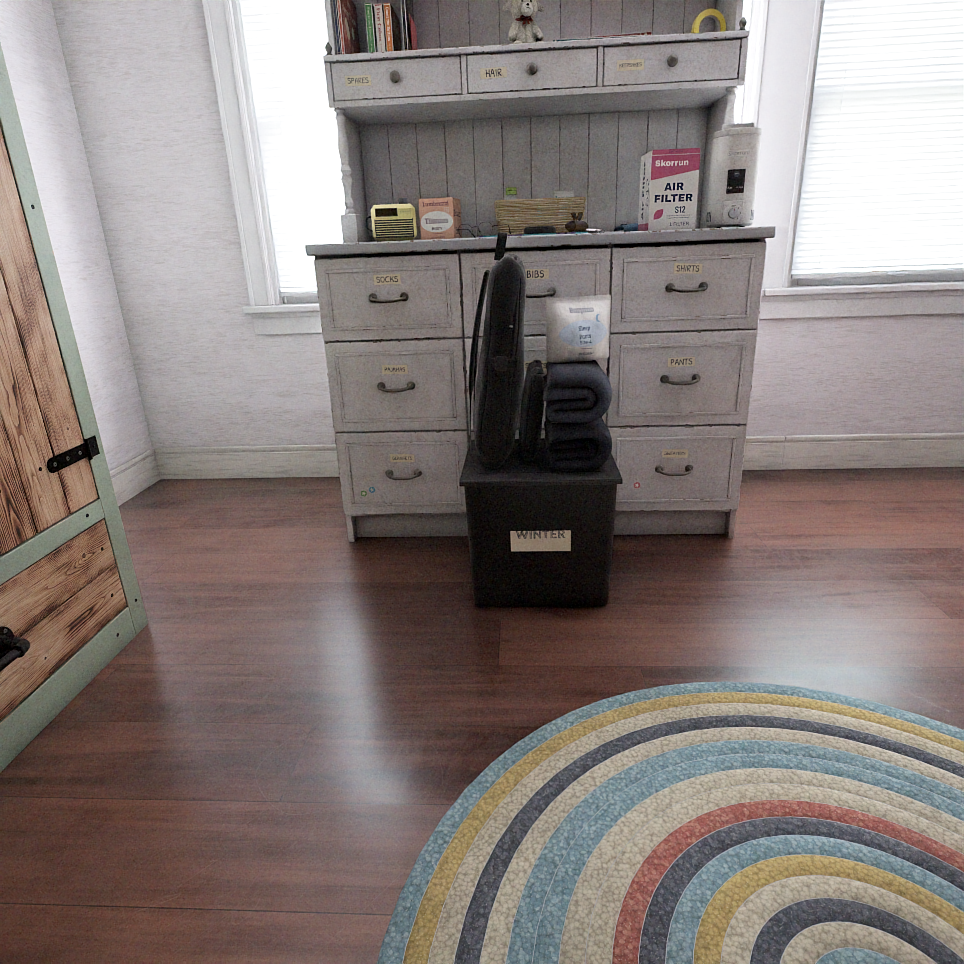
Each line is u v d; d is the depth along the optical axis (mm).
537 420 1549
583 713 1264
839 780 1086
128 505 2445
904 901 886
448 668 1421
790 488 2359
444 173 2149
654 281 1715
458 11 1987
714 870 940
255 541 2093
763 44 2055
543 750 1176
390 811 1064
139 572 1915
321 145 2268
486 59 1776
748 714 1247
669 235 1659
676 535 2019
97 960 854
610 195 2143
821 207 2245
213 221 2360
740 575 1765
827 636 1482
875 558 1828
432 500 1974
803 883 916
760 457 2539
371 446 1924
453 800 1081
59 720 1307
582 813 1042
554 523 1555
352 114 1936
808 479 2439
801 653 1425
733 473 1889
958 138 2147
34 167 2062
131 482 2521
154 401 2616
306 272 2422
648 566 1833
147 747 1225
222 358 2538
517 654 1461
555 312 1506
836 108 2136
